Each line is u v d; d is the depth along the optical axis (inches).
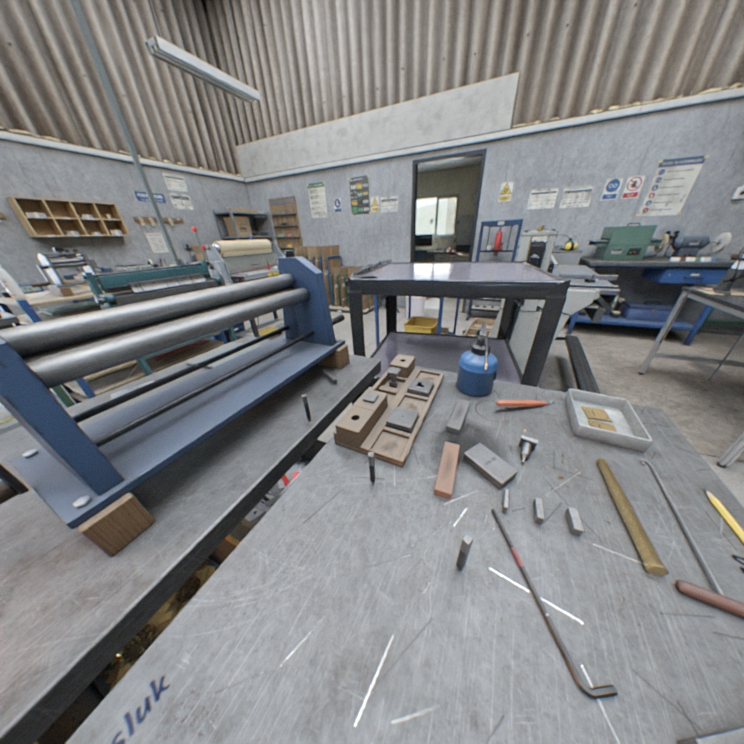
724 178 95.68
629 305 113.60
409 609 9.72
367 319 156.21
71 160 111.92
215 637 9.17
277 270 101.38
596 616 9.32
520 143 115.18
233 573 10.98
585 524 12.30
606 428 17.88
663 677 7.95
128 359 12.95
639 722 7.22
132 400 23.58
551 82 104.46
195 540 12.26
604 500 13.35
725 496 13.23
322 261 163.60
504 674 8.16
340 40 126.77
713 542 11.33
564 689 7.83
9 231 100.87
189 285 73.99
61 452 10.25
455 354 46.49
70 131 111.19
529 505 13.28
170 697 7.94
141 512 12.43
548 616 9.22
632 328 126.01
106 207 124.20
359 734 7.24
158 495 14.53
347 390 23.97
